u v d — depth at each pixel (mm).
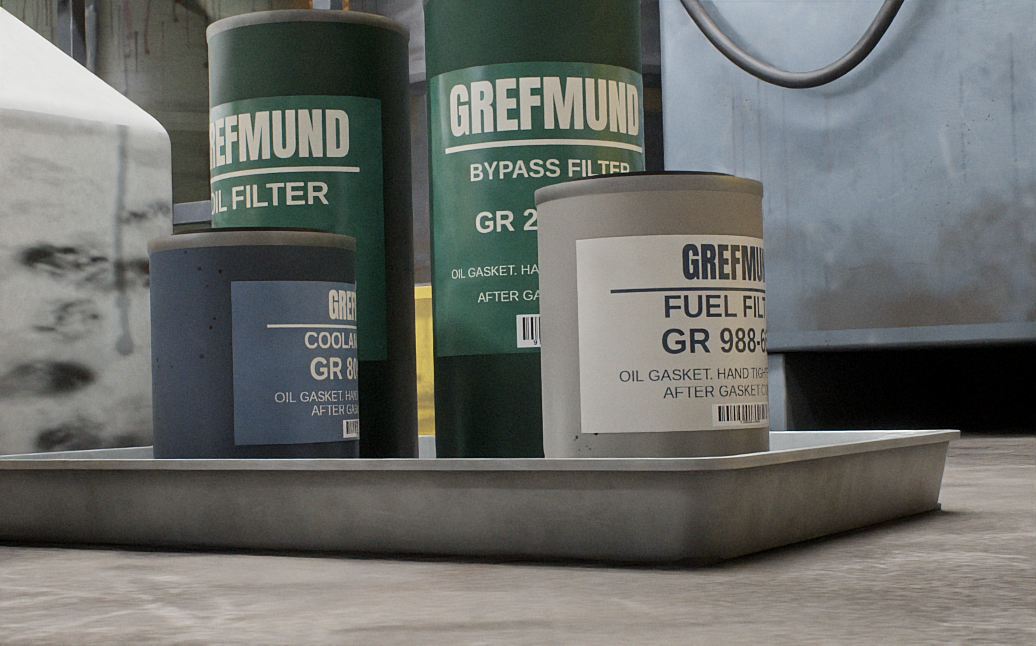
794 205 1859
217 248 725
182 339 730
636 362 648
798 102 1858
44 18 2627
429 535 645
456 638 436
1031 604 471
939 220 1776
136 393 945
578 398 661
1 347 874
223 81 876
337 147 860
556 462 605
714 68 1910
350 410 754
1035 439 1688
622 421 650
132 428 941
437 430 821
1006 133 1742
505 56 788
